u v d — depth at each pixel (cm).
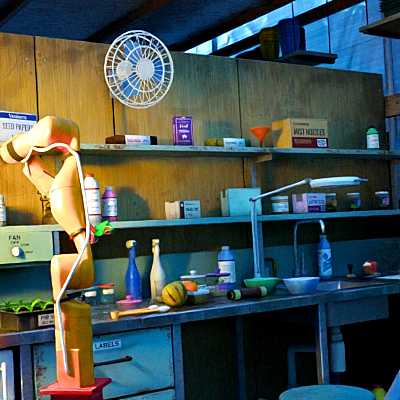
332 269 361.8
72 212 180.9
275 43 429.7
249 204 318.6
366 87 391.4
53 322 217.7
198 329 323.0
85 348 173.9
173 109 321.9
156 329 234.7
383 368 387.1
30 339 208.2
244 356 336.4
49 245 259.5
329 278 345.1
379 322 387.2
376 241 380.4
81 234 179.3
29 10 425.4
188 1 449.6
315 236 365.0
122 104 307.8
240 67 344.2
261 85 350.7
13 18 441.5
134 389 229.0
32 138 198.4
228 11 485.3
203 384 323.0
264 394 341.7
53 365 214.5
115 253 302.2
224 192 318.1
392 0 344.1
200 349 323.1
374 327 384.9
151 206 313.0
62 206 181.5
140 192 310.4
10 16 411.1
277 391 346.1
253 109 347.2
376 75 396.3
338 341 306.9
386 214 358.0
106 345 224.4
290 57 408.5
